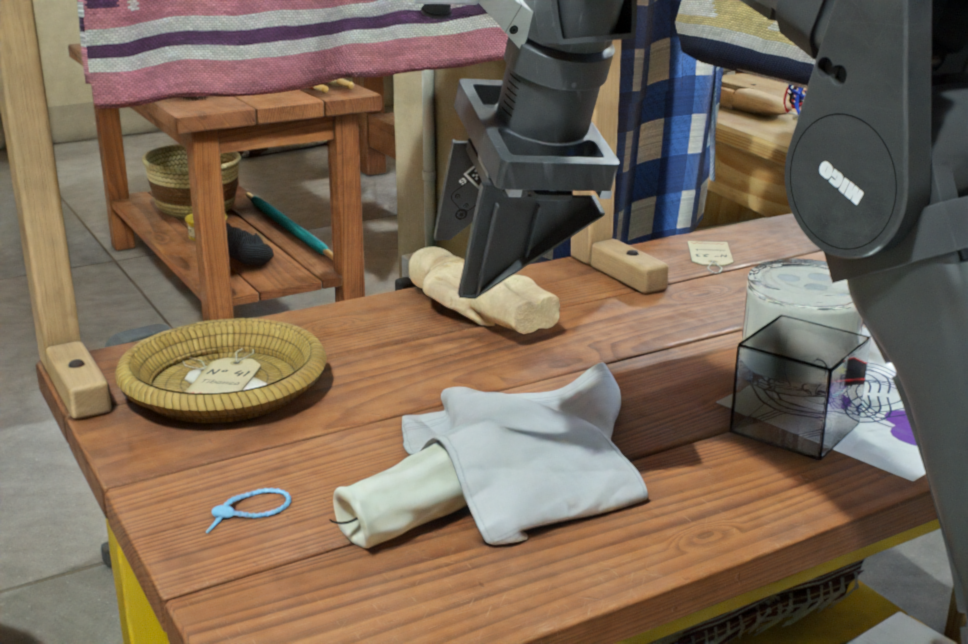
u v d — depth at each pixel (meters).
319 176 3.583
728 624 1.242
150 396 0.921
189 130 2.087
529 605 0.721
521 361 1.056
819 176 0.472
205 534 0.793
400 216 1.683
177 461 0.886
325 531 0.797
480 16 1.108
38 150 0.956
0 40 0.915
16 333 2.445
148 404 0.923
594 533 0.795
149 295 2.649
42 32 3.826
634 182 1.487
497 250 0.709
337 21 1.046
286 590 0.735
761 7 0.511
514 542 0.780
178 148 2.872
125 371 0.957
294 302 2.611
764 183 1.716
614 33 0.658
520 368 1.042
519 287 1.100
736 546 0.781
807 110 0.470
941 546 1.716
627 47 1.361
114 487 0.856
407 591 0.734
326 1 1.029
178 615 0.711
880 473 0.871
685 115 1.446
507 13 0.635
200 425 0.940
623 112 1.394
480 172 0.696
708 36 1.144
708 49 1.154
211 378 0.995
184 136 2.202
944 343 0.455
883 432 0.931
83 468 0.915
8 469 1.920
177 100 2.195
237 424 0.942
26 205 0.966
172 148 2.863
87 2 0.930
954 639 1.485
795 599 1.307
